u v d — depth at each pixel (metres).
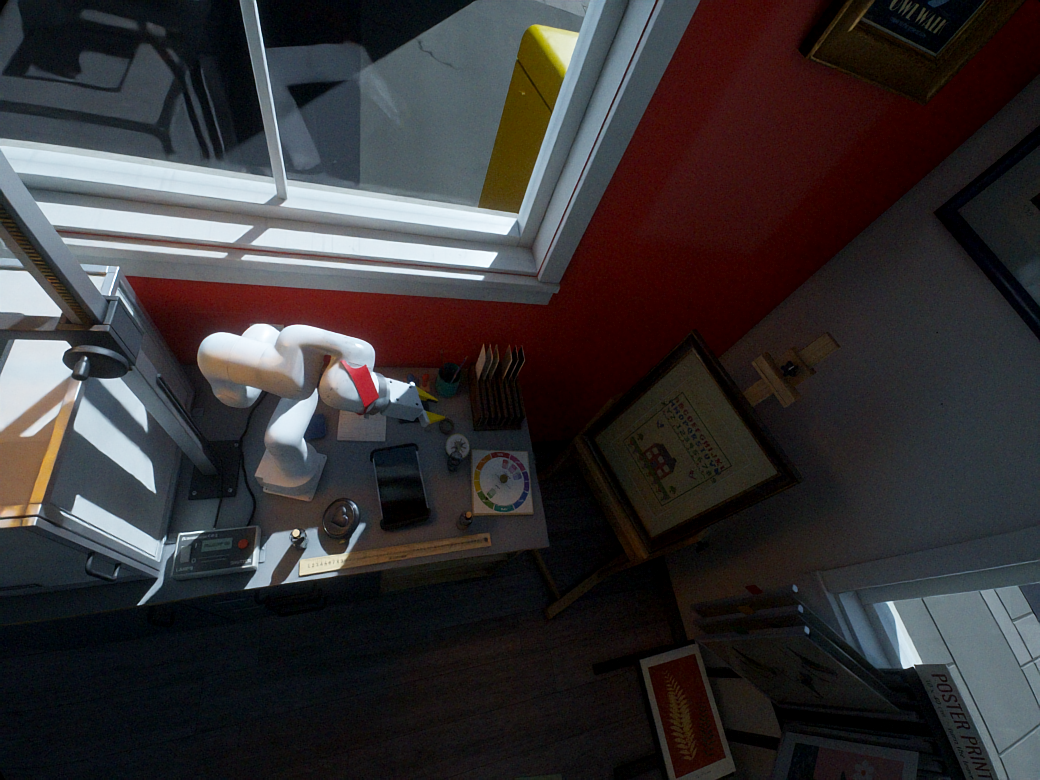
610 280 1.293
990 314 1.048
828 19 0.762
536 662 1.898
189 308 1.079
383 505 1.201
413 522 1.219
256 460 1.184
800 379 1.113
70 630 1.119
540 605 2.016
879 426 1.275
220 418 1.205
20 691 1.380
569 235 1.088
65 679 1.429
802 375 1.108
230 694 1.539
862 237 1.316
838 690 1.180
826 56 0.809
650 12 0.725
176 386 1.114
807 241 1.309
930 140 1.068
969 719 0.996
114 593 0.966
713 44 0.785
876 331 1.282
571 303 1.352
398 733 1.635
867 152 1.062
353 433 1.297
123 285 0.864
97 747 1.381
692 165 0.999
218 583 1.032
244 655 1.600
